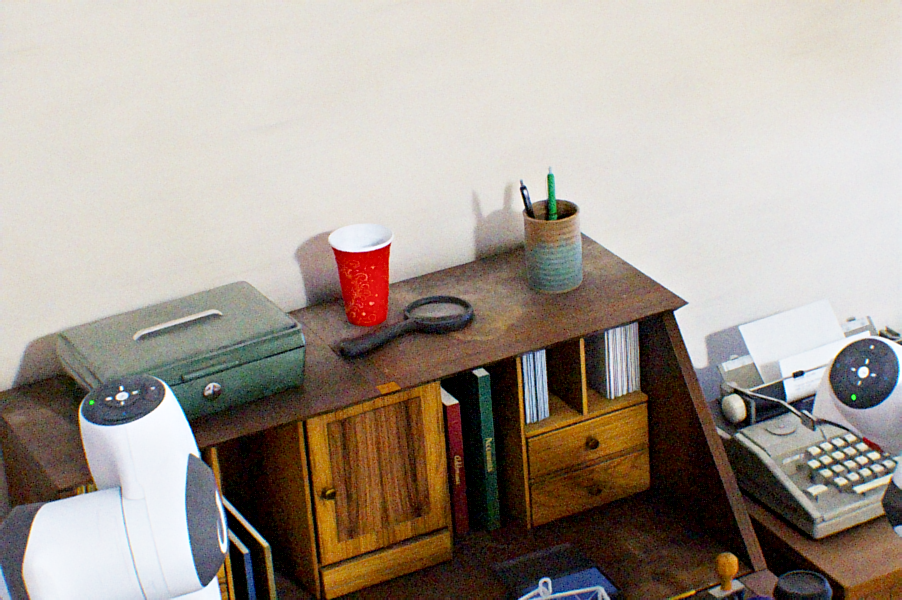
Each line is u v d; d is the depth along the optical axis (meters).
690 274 3.323
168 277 2.948
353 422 2.869
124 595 1.880
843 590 2.949
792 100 3.300
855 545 3.027
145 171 2.884
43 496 2.759
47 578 1.833
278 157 2.961
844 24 3.296
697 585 2.922
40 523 1.879
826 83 3.317
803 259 3.408
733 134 3.273
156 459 1.895
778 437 3.131
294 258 3.021
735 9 3.202
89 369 2.740
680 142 3.236
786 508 3.071
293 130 2.957
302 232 3.014
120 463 1.896
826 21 3.280
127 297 2.931
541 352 3.001
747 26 3.221
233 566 2.945
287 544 3.002
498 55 3.056
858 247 3.448
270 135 2.945
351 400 2.795
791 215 3.370
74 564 1.864
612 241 3.241
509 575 2.966
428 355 2.887
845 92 3.338
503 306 2.995
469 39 3.028
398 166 3.045
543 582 2.928
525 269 3.090
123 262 2.912
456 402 2.995
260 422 2.760
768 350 3.271
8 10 2.733
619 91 3.162
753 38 3.232
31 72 2.772
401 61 2.994
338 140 2.992
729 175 3.294
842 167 3.382
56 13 2.761
